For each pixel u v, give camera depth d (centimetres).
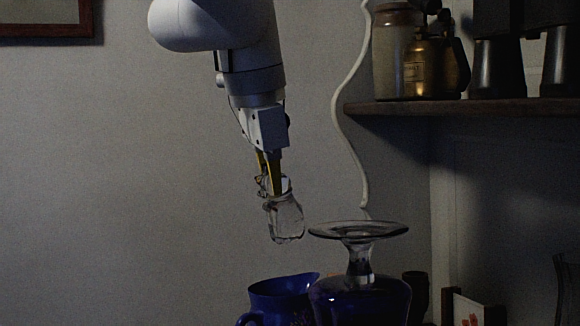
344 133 111.8
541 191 89.9
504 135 95.4
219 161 133.8
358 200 142.3
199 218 133.4
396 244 115.6
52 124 125.0
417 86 94.2
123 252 129.8
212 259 134.5
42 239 125.7
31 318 126.0
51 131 125.0
